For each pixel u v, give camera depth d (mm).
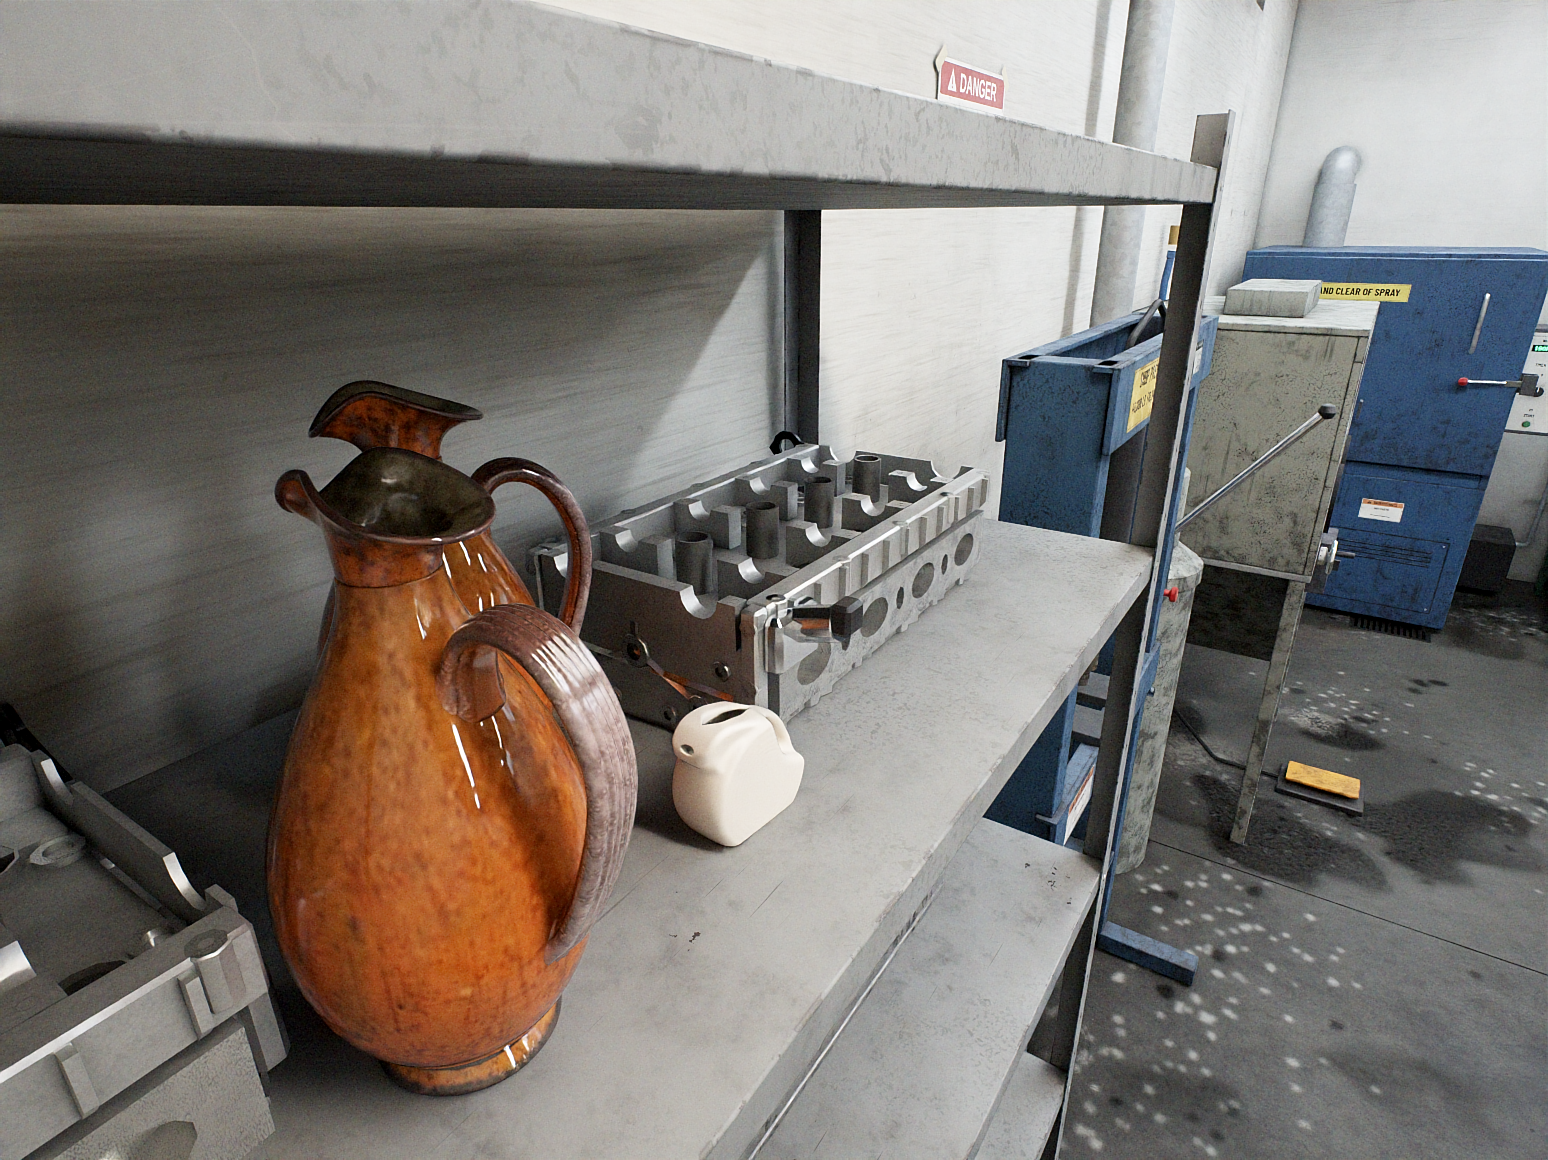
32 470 548
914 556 784
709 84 234
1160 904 2497
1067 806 1497
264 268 637
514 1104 384
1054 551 1016
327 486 352
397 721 321
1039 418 1265
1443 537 3947
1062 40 1853
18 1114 273
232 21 140
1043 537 1060
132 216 564
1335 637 4069
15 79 120
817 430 1231
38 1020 285
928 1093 876
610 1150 365
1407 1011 2156
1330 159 4306
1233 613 2726
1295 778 2964
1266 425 2331
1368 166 4498
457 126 176
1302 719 3409
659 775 611
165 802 587
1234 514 2443
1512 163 4199
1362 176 4524
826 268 1266
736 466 1179
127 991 296
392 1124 376
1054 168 469
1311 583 2977
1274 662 2508
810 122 276
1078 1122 1897
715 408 1115
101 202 474
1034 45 1733
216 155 158
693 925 481
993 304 1832
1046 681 731
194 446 622
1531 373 3833
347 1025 341
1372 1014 2148
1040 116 1837
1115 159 559
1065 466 1266
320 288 673
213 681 666
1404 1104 1930
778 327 1195
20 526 549
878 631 745
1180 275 922
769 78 255
